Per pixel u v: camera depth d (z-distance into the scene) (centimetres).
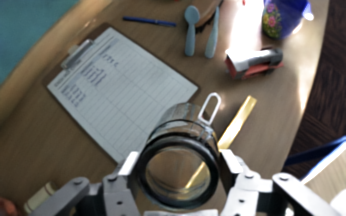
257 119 39.1
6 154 36.0
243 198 7.4
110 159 36.1
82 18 46.2
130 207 7.1
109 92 41.0
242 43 46.1
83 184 9.4
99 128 38.2
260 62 38.2
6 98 36.6
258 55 37.6
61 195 8.3
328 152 54.6
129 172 11.1
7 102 37.4
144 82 41.8
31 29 36.3
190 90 41.0
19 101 40.8
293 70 43.5
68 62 43.9
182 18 48.9
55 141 37.5
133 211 6.9
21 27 33.6
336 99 138.8
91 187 10.1
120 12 50.2
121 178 10.2
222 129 38.4
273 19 39.9
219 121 39.0
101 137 37.5
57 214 7.0
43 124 38.8
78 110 39.5
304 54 45.4
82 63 43.8
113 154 36.3
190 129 13.2
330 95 140.1
